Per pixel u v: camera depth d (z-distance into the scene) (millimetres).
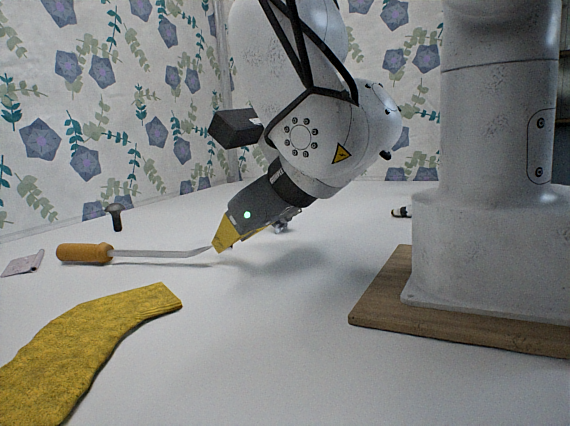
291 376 251
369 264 435
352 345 281
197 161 1055
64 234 670
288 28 308
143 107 887
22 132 661
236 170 1188
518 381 232
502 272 282
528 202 288
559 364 244
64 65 722
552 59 281
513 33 273
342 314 327
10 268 500
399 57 934
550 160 297
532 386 227
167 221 716
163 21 932
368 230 569
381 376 245
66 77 726
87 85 764
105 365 277
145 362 277
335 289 376
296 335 299
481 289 291
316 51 309
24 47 660
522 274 277
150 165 911
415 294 321
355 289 373
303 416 216
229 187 1080
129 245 576
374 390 232
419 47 911
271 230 605
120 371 268
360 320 303
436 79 910
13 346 311
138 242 589
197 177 1058
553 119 292
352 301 349
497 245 280
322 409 220
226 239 463
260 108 334
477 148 293
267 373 255
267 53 315
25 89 663
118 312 340
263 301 361
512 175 288
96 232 669
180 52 985
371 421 209
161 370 266
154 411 227
